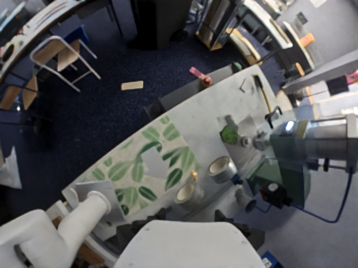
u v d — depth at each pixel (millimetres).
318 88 2135
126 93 1171
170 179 391
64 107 952
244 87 494
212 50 1469
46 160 819
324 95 2001
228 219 104
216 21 1000
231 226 75
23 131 658
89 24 1024
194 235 62
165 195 384
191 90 464
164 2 579
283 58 1832
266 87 542
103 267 230
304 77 1317
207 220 412
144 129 384
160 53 1286
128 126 1161
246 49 1341
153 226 76
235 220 421
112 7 642
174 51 1330
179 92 452
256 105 505
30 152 713
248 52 1344
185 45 1374
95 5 493
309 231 136
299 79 1455
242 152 465
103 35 1100
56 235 78
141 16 705
